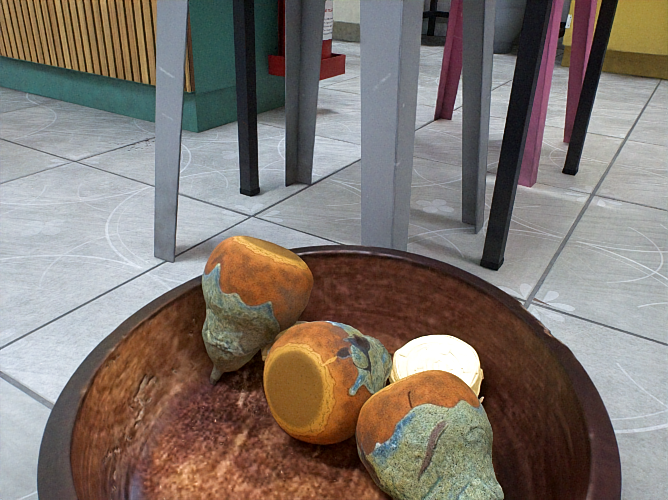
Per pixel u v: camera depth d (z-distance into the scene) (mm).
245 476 458
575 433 425
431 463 385
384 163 600
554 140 1425
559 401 462
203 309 564
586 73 1112
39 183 1062
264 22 1471
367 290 619
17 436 520
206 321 529
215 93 1392
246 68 934
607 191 1124
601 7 1057
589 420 412
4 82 1728
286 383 458
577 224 979
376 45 564
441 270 582
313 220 958
